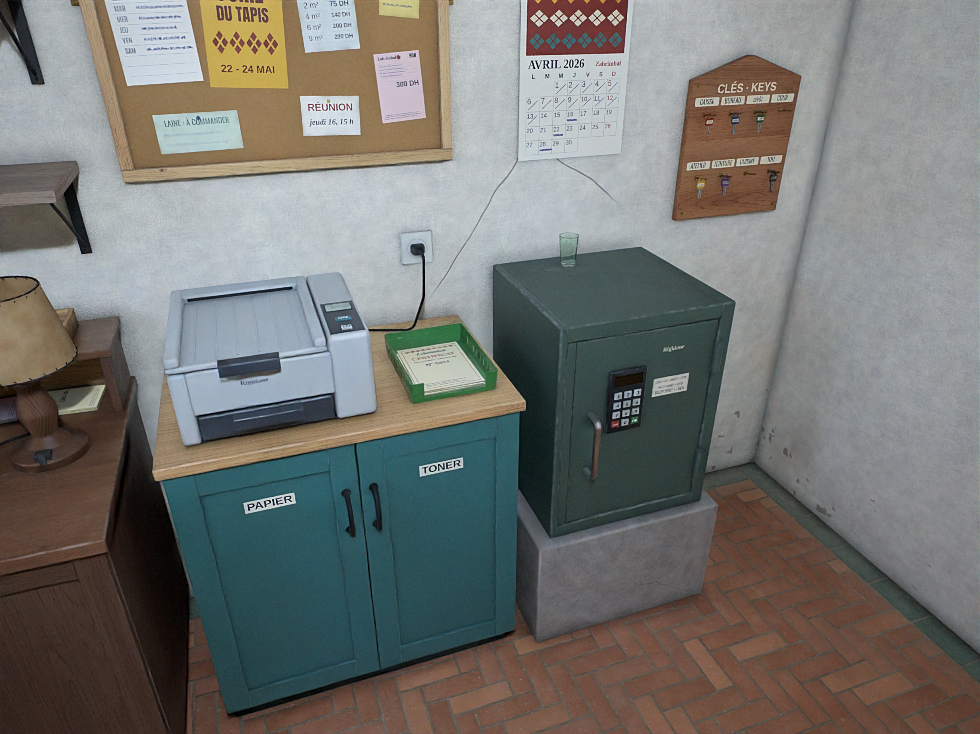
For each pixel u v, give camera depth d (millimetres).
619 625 1977
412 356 1668
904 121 1845
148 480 1689
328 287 1571
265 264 1698
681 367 1685
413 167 1716
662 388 1694
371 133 1633
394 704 1755
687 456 1834
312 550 1517
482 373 1613
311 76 1535
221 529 1414
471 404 1498
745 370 2433
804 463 2411
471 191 1796
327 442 1387
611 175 1914
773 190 2097
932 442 1922
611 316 1567
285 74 1515
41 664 1277
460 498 1596
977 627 1885
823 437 2307
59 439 1381
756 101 1939
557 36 1686
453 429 1492
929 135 1786
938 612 1994
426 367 1619
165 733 1445
